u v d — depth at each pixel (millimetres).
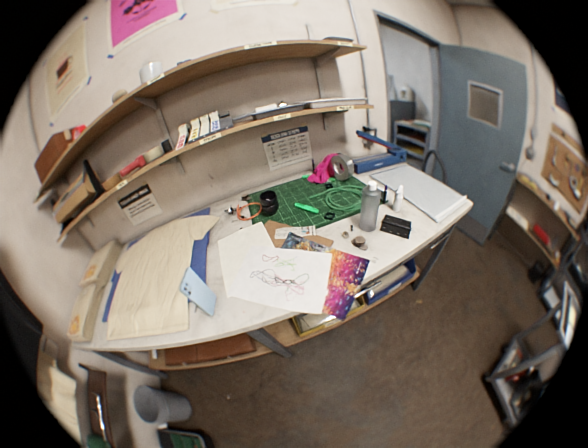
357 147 1098
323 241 603
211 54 369
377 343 964
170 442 342
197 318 449
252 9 389
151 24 240
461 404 318
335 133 992
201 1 260
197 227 801
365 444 402
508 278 787
